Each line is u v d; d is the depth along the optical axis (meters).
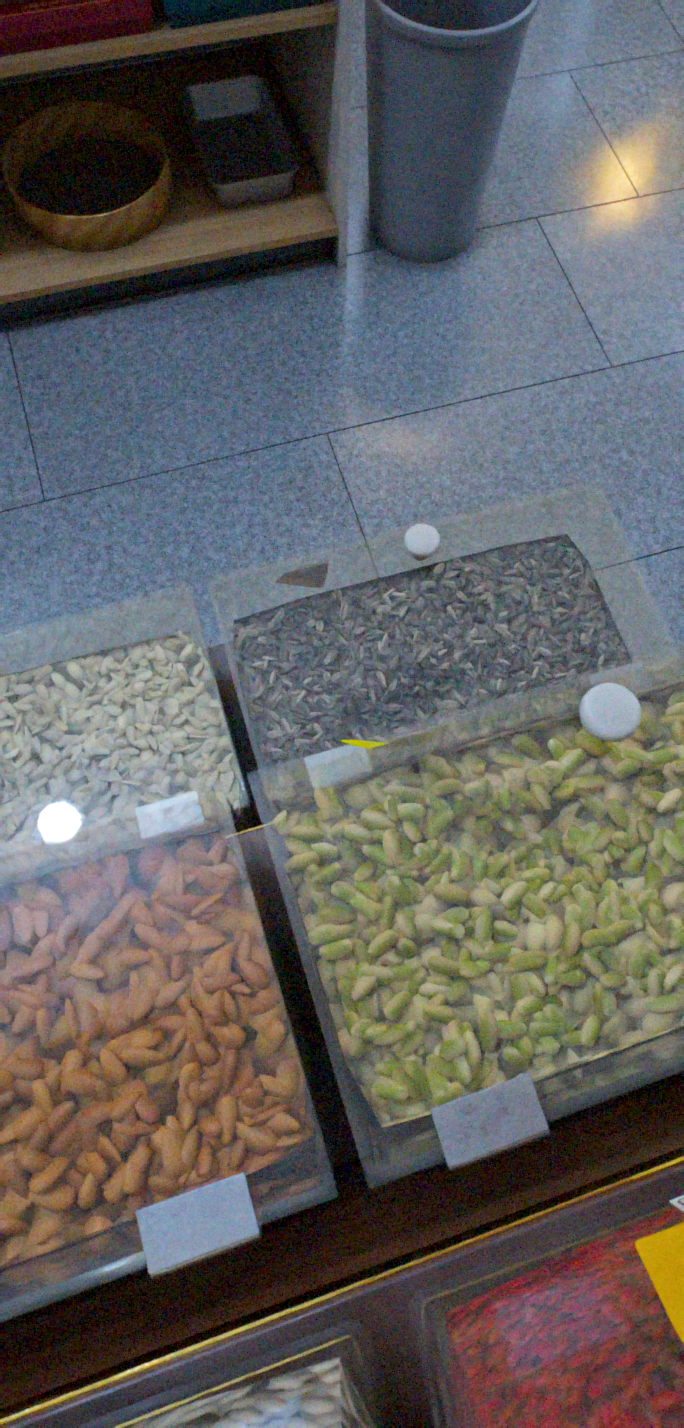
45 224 1.485
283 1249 0.363
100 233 1.493
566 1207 0.303
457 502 1.504
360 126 1.802
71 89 1.662
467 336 1.628
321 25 1.324
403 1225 0.343
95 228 1.481
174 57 1.706
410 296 1.654
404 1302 0.289
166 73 1.689
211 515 1.472
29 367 1.556
